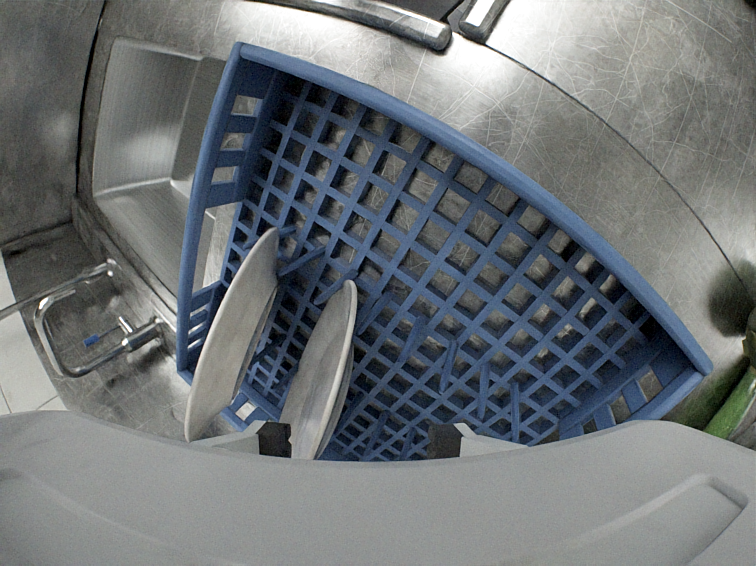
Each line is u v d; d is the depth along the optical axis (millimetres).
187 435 183
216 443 78
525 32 180
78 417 56
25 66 271
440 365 324
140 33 336
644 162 178
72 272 562
